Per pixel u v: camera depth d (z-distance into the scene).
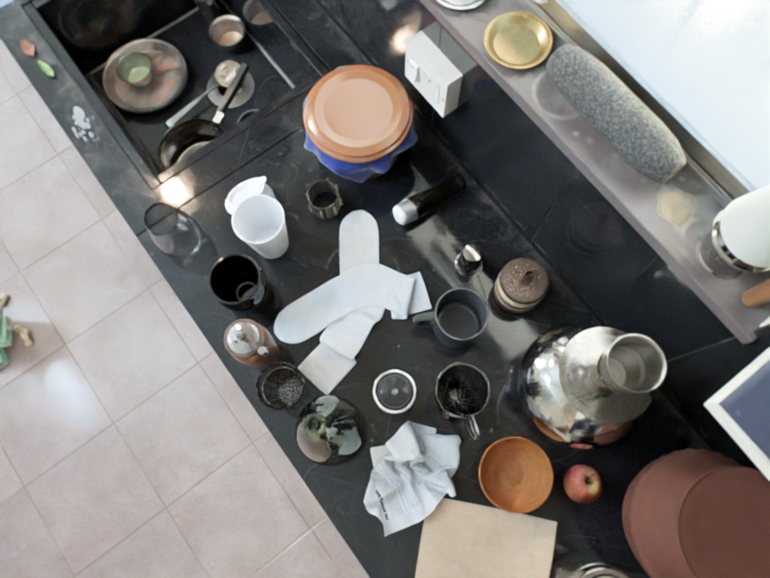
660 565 0.819
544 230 1.037
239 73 1.361
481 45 0.844
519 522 0.973
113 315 1.888
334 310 1.074
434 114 1.126
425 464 0.996
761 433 0.573
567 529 0.974
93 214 1.984
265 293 1.031
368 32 1.148
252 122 1.190
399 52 1.086
